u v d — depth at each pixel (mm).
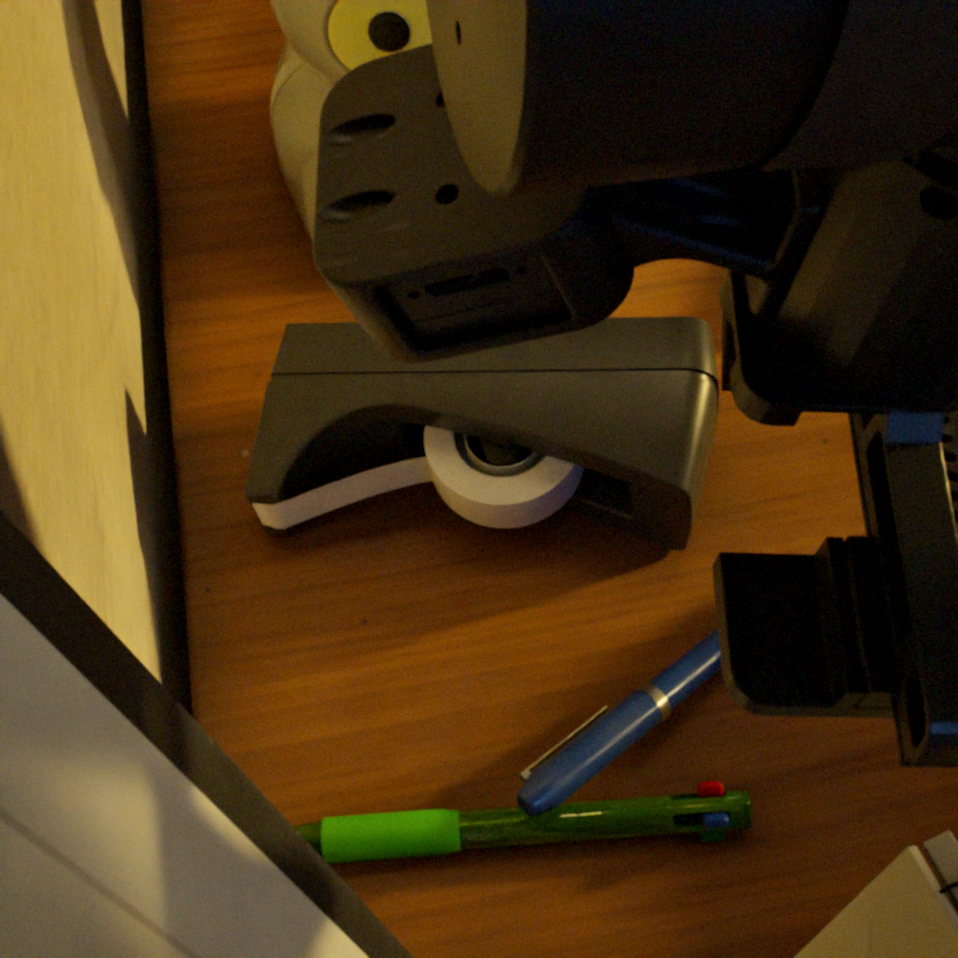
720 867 442
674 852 445
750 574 260
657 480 469
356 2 507
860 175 214
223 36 695
